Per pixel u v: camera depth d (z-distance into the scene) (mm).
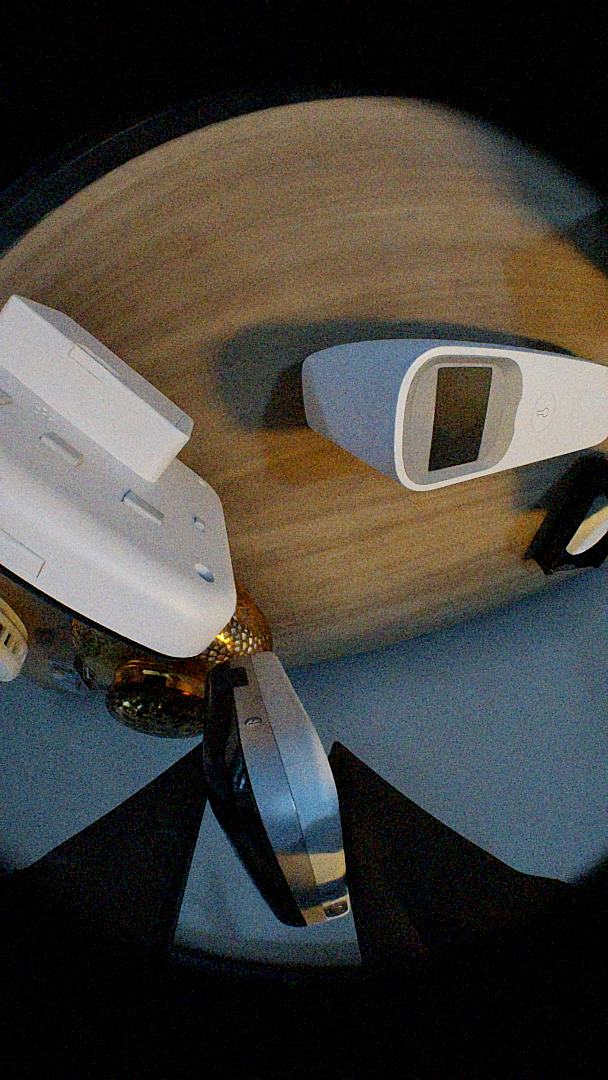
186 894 115
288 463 119
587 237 52
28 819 157
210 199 55
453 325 86
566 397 72
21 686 316
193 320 81
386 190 56
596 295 69
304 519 138
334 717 211
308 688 236
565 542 144
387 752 179
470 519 146
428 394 60
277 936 86
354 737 195
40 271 57
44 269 57
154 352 86
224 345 88
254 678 69
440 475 76
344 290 79
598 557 167
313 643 208
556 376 65
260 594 169
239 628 131
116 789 191
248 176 51
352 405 71
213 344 88
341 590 172
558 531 150
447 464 75
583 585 208
